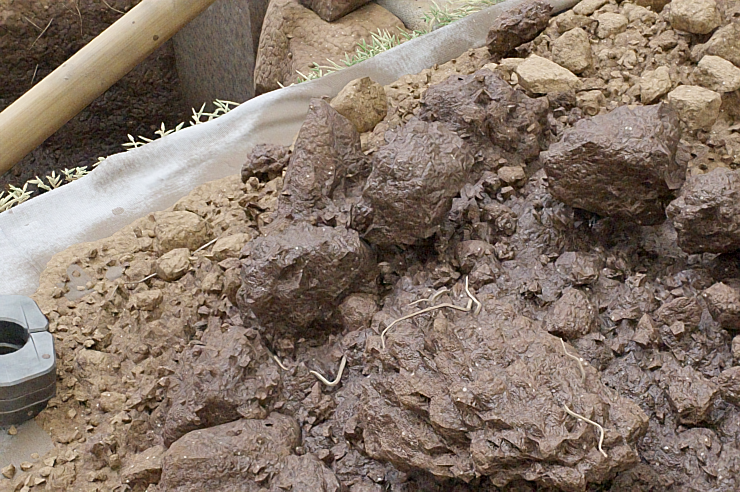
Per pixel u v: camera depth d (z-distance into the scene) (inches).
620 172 16.16
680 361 14.43
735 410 13.65
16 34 46.31
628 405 12.94
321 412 16.13
